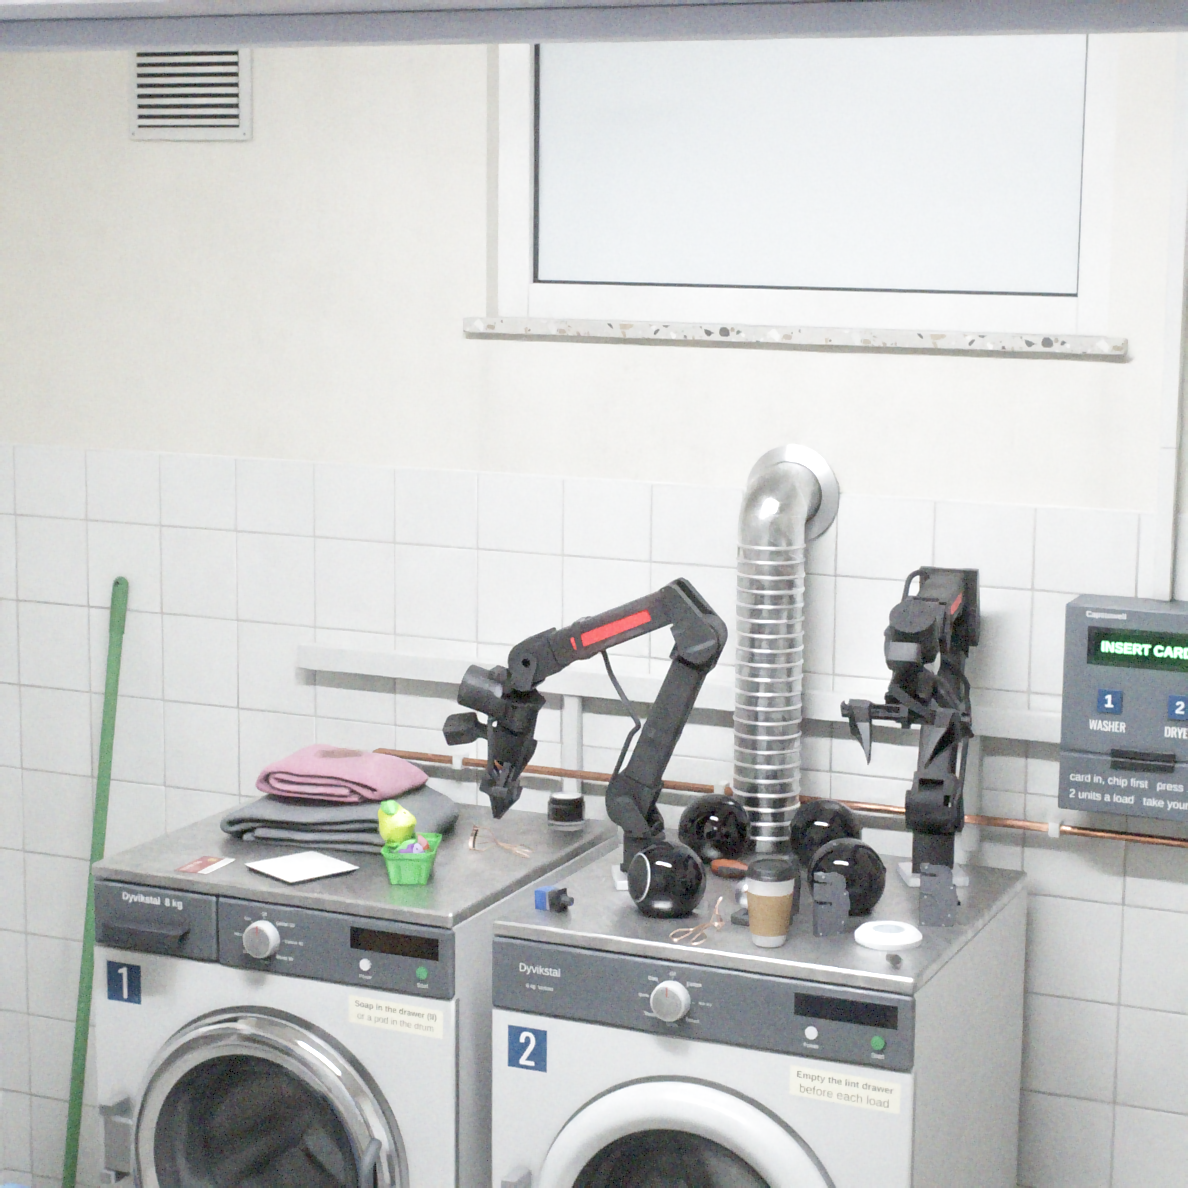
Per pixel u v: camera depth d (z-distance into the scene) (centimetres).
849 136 376.0
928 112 370.5
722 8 94.4
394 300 404.1
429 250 400.3
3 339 436.9
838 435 376.1
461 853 372.8
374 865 365.7
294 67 405.8
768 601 368.3
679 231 389.3
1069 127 362.2
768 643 369.3
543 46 394.5
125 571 432.1
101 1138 371.8
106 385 429.3
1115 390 358.0
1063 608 364.8
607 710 397.5
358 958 348.4
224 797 430.0
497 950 339.0
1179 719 349.3
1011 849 373.0
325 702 419.0
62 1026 451.3
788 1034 322.9
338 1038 352.1
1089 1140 374.2
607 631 351.2
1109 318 357.0
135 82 416.3
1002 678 370.0
